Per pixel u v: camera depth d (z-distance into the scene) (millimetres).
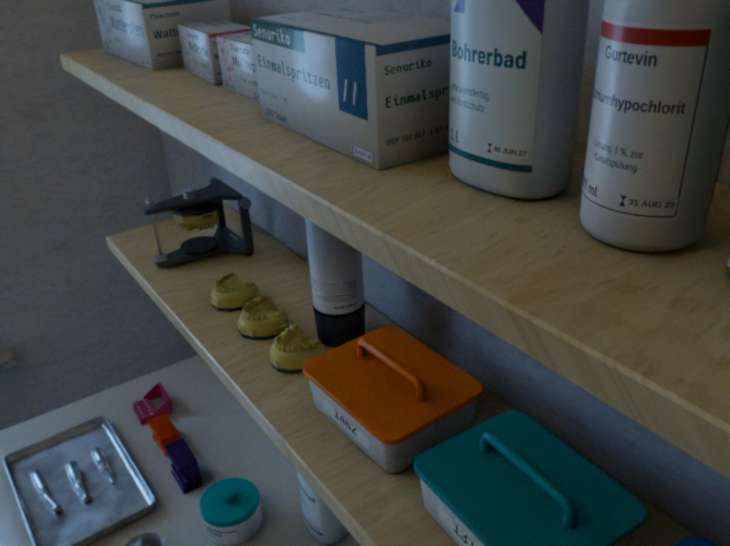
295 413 748
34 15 1294
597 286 352
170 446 1172
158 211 1022
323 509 1011
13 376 1536
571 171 459
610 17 345
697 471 565
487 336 747
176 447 1169
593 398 640
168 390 1411
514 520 536
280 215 1109
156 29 875
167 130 711
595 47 521
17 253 1440
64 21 1327
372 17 598
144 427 1312
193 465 1140
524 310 335
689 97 334
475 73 437
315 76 555
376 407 664
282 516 1105
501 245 398
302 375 808
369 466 672
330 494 644
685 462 573
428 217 438
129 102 798
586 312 331
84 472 1207
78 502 1145
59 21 1322
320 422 733
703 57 325
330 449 696
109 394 1408
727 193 451
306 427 727
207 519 1037
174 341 1744
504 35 410
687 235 374
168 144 1491
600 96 364
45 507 1139
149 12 862
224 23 841
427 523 607
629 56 338
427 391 682
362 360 734
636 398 289
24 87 1331
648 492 619
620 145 359
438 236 413
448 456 601
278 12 909
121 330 1647
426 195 472
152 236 1177
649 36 328
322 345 817
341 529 1043
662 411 279
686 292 343
